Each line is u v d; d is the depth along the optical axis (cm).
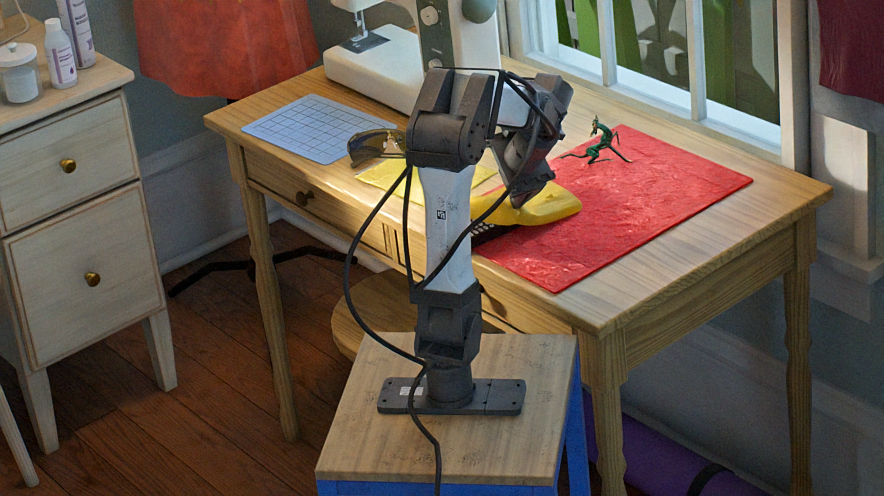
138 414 362.7
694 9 306.8
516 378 240.9
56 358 345.5
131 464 347.4
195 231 418.6
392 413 236.2
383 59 321.8
